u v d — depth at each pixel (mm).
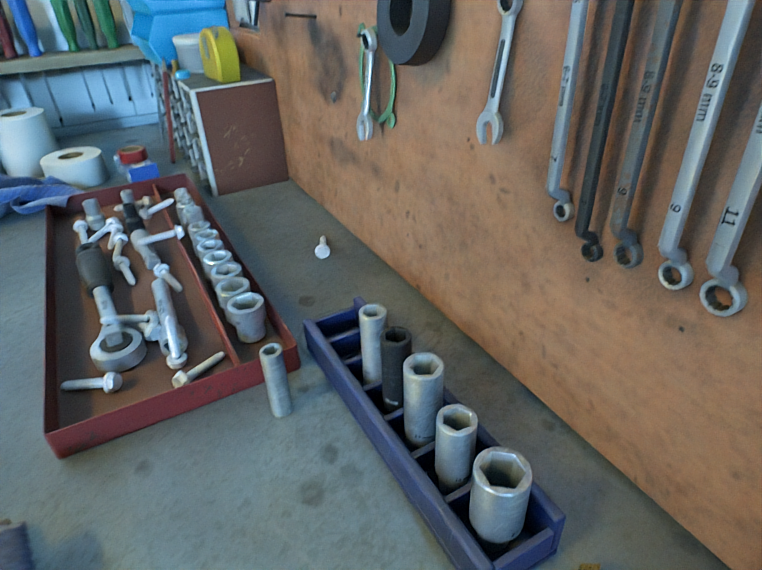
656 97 232
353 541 322
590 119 289
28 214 758
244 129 763
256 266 609
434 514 306
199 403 419
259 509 342
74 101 1080
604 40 267
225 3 866
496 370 446
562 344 365
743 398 257
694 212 251
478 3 340
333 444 385
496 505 272
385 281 572
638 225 282
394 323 507
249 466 371
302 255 628
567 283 343
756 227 228
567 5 281
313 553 316
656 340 293
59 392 440
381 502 344
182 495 353
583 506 336
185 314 530
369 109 512
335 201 680
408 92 447
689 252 260
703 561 304
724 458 277
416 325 503
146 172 841
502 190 374
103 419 383
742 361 252
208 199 782
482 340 458
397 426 374
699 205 248
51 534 332
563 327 359
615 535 319
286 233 678
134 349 455
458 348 473
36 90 1040
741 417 261
